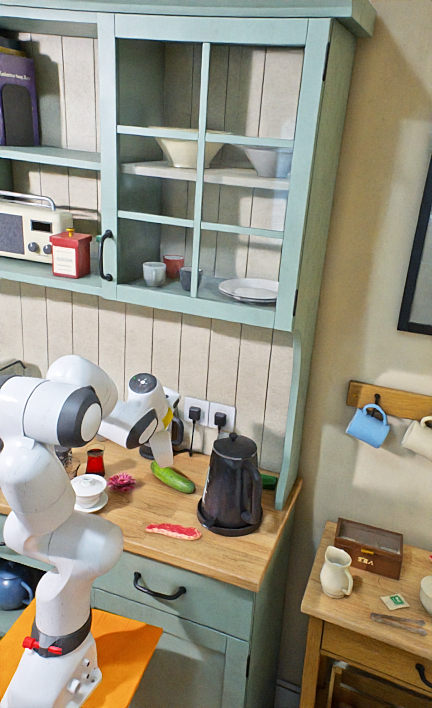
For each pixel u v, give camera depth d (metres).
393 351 1.692
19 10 1.443
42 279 1.643
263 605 1.660
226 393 1.882
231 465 1.567
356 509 1.877
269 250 1.697
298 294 1.408
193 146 1.476
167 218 1.443
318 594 1.613
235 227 1.391
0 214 1.727
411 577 1.704
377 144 1.553
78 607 1.304
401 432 1.754
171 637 1.656
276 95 1.574
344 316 1.710
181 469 1.888
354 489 1.859
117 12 1.358
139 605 1.652
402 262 1.614
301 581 2.025
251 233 1.382
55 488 1.116
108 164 1.452
